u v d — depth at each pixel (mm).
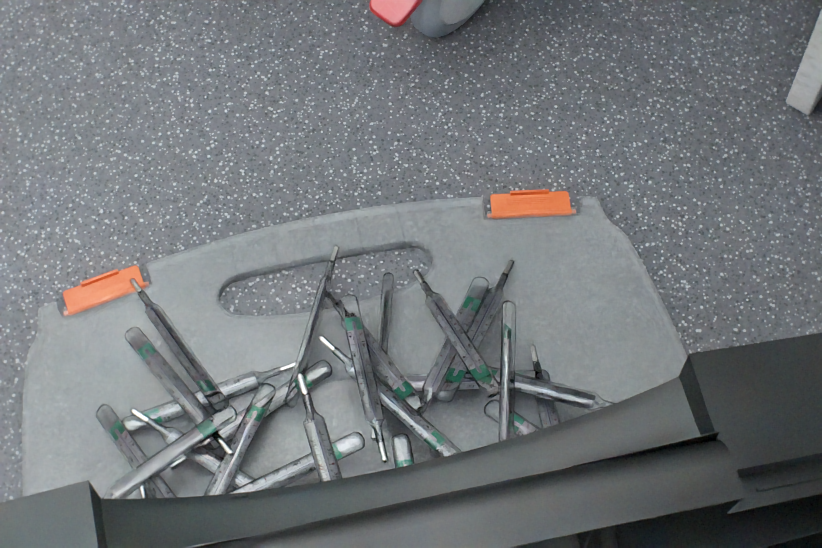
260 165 995
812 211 977
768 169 994
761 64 1040
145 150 1001
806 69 976
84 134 1009
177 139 1006
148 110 1019
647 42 1049
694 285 948
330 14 1062
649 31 1054
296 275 952
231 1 1069
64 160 998
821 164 996
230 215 975
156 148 1002
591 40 1050
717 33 1054
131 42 1050
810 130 1011
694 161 997
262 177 990
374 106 1020
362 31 1054
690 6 1067
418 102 1021
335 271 953
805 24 1060
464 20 1046
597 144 1004
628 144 1004
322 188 985
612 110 1018
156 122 1013
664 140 1006
